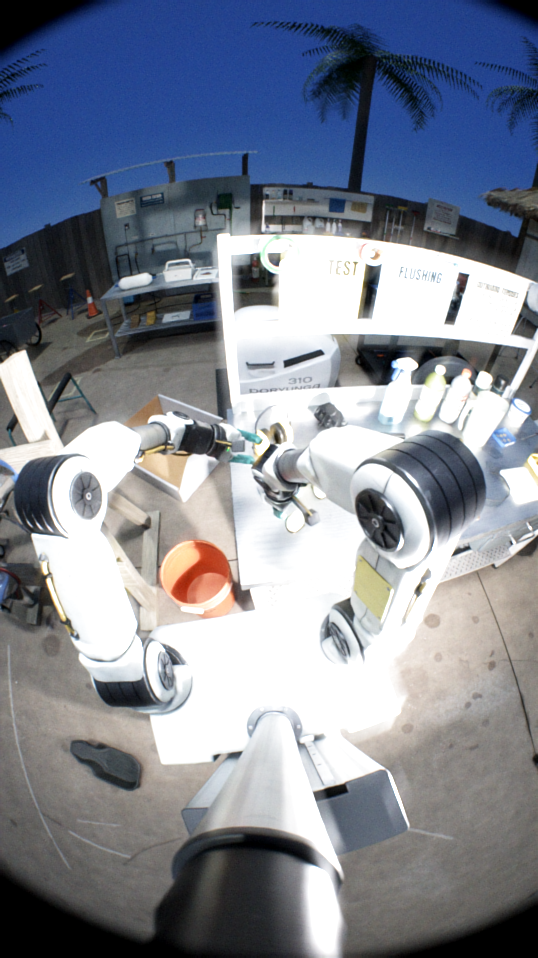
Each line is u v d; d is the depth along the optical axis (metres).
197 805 0.145
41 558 0.239
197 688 0.407
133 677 0.285
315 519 0.568
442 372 1.029
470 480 0.195
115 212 3.273
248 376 2.228
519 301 0.930
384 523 0.206
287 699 0.406
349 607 0.383
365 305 2.461
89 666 0.265
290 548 0.821
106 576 0.287
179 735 0.346
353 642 0.351
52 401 1.713
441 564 0.252
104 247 3.843
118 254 3.859
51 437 0.699
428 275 0.843
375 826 0.126
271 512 0.893
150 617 1.318
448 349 2.854
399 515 0.193
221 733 0.358
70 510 0.242
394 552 0.213
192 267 2.601
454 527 0.191
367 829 0.125
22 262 3.355
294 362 2.187
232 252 0.719
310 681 0.428
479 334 1.050
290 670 0.441
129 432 0.374
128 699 0.282
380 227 4.337
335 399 1.216
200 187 3.361
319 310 0.908
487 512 0.909
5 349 2.808
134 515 1.425
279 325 0.927
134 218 3.467
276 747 0.161
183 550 1.306
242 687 0.416
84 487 0.261
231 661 0.445
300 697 0.409
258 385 2.284
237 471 0.988
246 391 2.334
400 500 0.190
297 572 0.776
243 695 0.407
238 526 0.858
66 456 0.251
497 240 4.656
